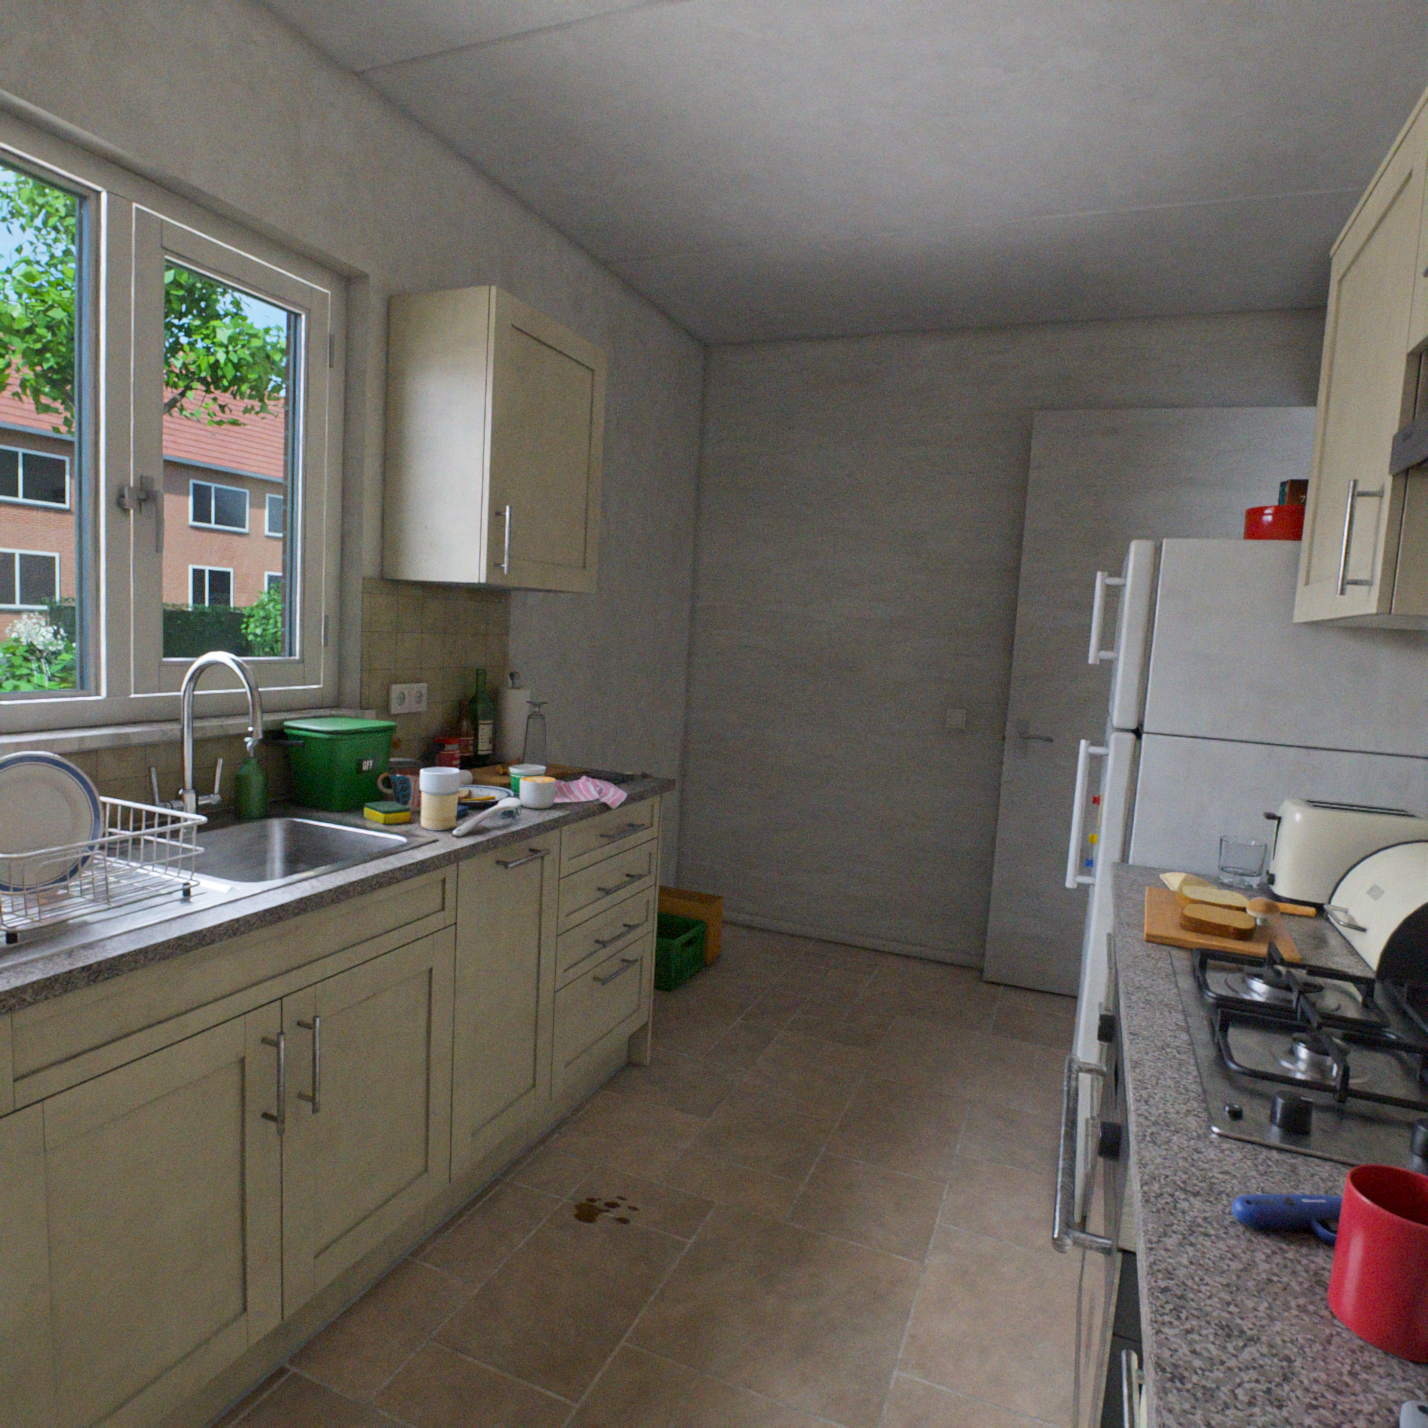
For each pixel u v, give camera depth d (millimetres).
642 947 2757
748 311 3683
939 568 3838
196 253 1918
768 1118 2598
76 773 1375
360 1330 1736
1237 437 3268
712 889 4349
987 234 2844
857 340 3899
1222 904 1580
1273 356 3320
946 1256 2049
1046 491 3509
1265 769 1909
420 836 1881
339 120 2142
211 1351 1417
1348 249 1650
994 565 3753
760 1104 2672
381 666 2440
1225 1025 1083
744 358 4098
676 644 4172
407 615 2514
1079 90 2064
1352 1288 632
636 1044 2871
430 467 2332
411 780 2090
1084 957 2347
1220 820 1949
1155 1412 558
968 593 3801
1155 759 1990
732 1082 2793
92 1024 1204
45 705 1725
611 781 2655
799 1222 2142
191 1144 1362
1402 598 1285
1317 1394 575
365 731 2083
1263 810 1916
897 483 3879
